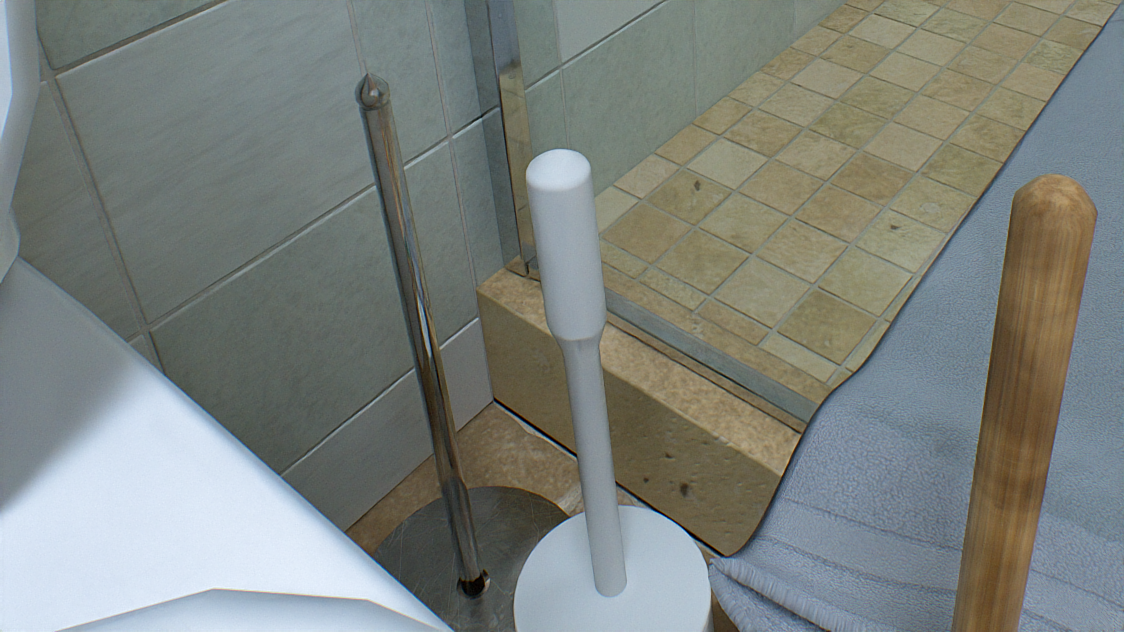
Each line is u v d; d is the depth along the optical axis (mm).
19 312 292
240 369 585
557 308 406
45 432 256
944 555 522
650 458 672
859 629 477
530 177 384
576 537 526
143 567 224
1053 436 337
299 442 635
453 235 694
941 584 509
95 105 480
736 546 650
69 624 214
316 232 602
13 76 197
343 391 653
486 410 772
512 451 740
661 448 659
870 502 549
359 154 612
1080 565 503
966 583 379
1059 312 307
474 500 697
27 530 233
